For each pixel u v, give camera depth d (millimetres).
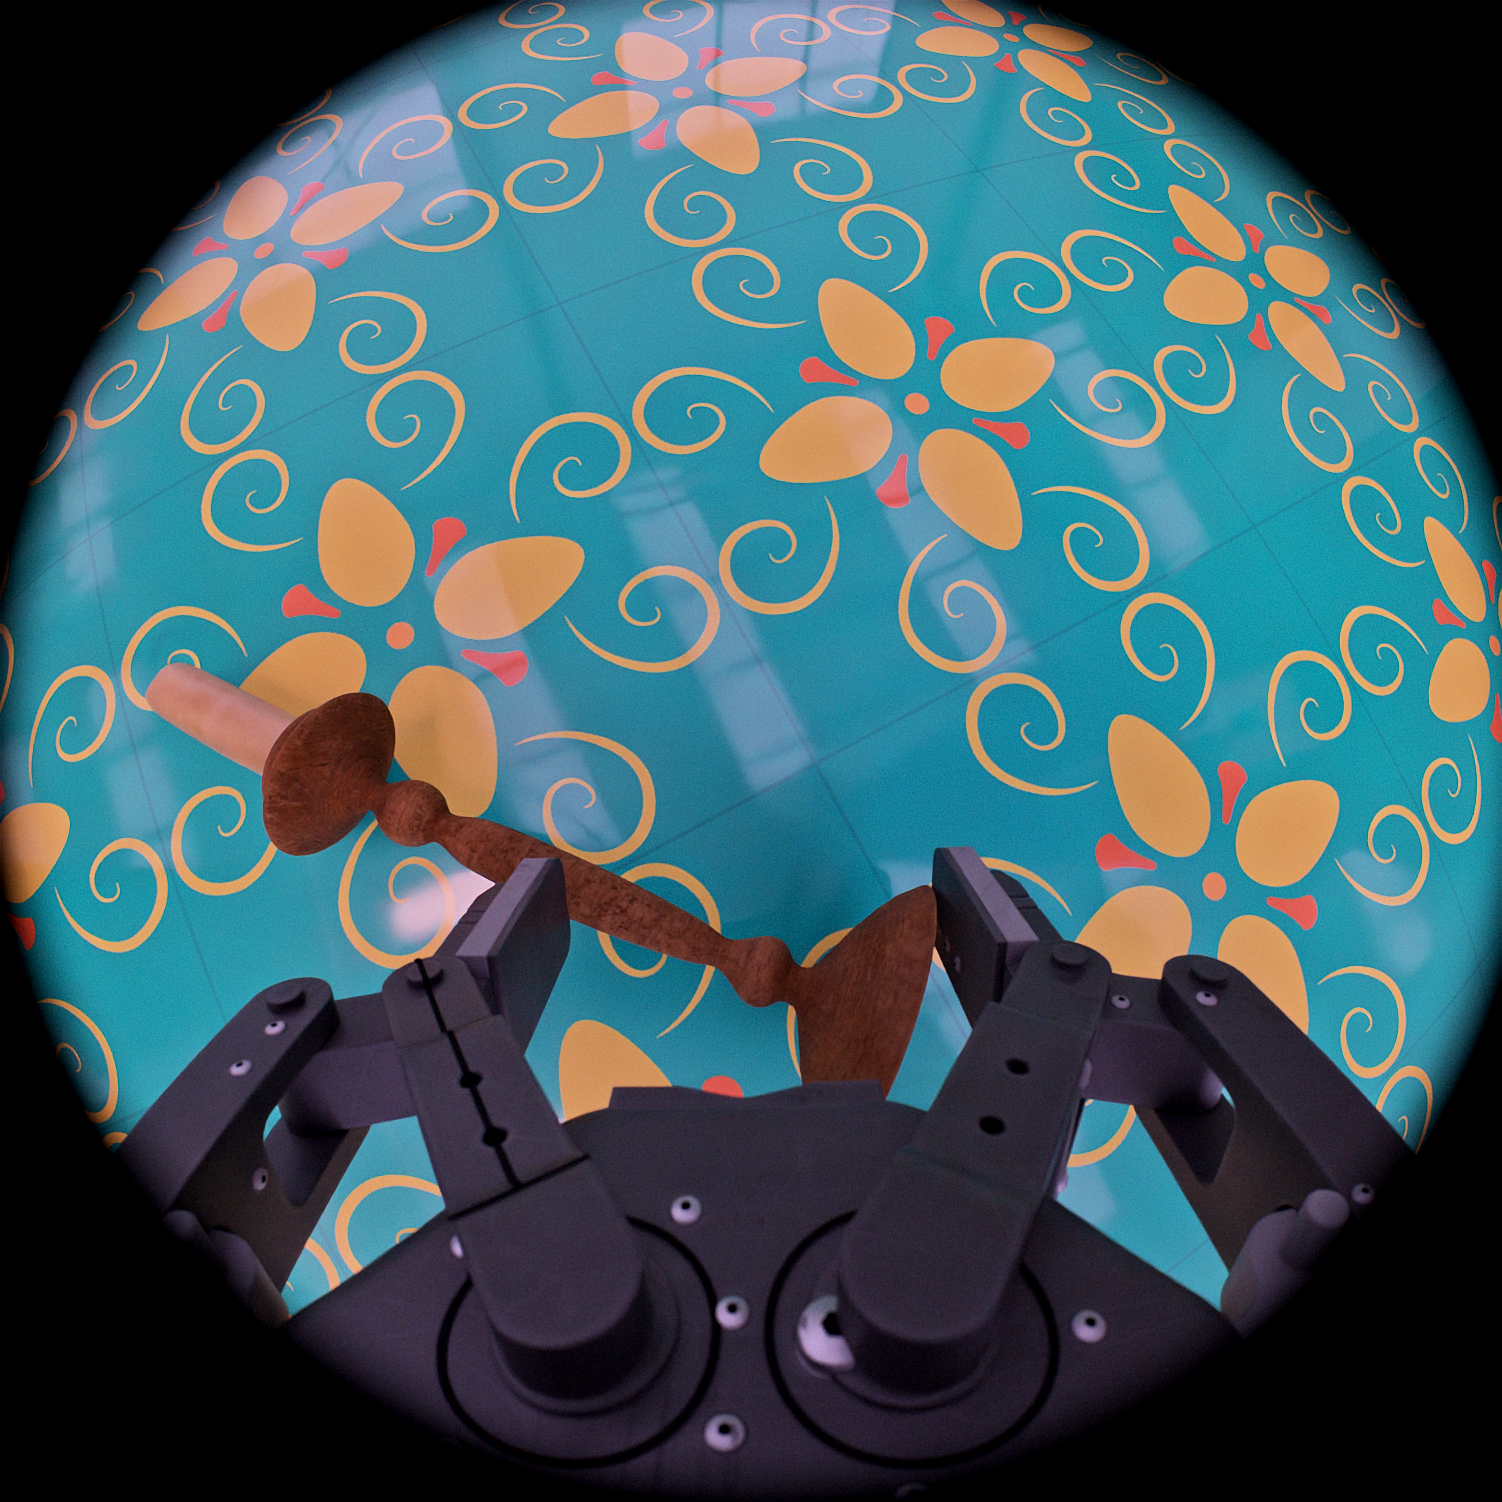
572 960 165
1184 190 239
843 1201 60
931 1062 166
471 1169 56
